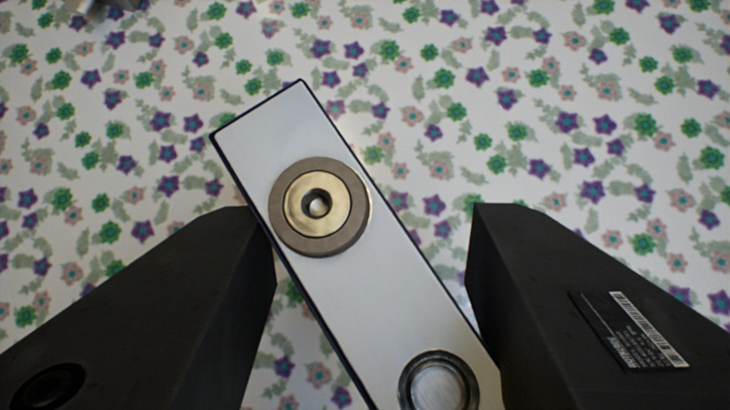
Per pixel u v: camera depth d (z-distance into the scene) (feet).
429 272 0.271
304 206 0.275
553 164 0.589
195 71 0.657
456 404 0.258
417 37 0.645
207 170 0.620
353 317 0.268
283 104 0.304
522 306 0.216
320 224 0.269
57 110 0.658
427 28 0.648
